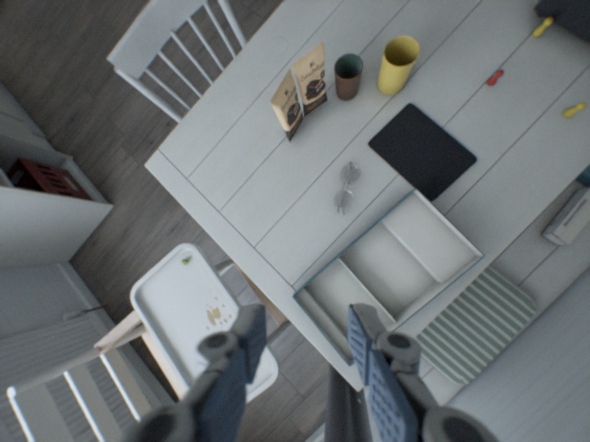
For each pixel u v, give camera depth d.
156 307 0.651
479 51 0.531
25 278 1.350
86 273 1.596
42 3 1.869
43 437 0.494
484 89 0.523
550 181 0.487
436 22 0.553
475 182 0.514
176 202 1.507
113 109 1.653
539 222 0.743
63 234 1.452
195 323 0.626
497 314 0.717
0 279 1.250
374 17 0.581
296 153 0.592
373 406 0.073
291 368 1.303
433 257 0.487
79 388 0.597
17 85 1.852
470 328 0.727
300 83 0.467
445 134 0.528
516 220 0.494
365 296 0.535
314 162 0.582
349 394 0.582
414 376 0.065
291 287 0.571
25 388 0.521
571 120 0.488
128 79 0.629
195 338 0.623
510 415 0.596
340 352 0.496
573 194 0.727
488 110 0.519
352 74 0.552
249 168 0.613
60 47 1.794
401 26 0.567
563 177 0.484
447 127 0.532
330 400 0.587
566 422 0.498
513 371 0.676
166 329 0.640
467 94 0.529
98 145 1.655
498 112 0.515
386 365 0.068
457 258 0.479
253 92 0.626
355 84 0.520
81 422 0.992
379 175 0.552
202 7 1.579
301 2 0.620
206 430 0.053
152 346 0.829
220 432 0.055
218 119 0.639
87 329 1.306
